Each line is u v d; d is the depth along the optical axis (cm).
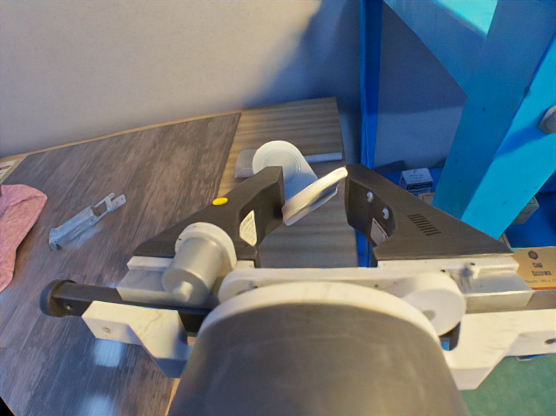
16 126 64.0
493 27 9.5
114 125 63.5
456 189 14.8
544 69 7.6
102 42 46.9
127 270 34.7
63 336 29.7
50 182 54.1
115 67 51.2
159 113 60.6
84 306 7.3
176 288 5.7
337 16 43.0
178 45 47.9
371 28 42.1
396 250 7.4
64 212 45.9
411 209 9.4
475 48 11.6
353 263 30.1
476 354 5.1
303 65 50.6
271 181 12.5
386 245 7.7
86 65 50.7
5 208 47.5
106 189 47.6
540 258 42.0
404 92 53.5
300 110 51.8
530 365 81.1
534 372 79.6
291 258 32.0
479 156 12.0
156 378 25.1
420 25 17.9
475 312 6.1
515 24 8.3
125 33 45.7
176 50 48.7
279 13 43.1
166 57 49.8
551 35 6.9
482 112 11.3
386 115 58.4
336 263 30.5
